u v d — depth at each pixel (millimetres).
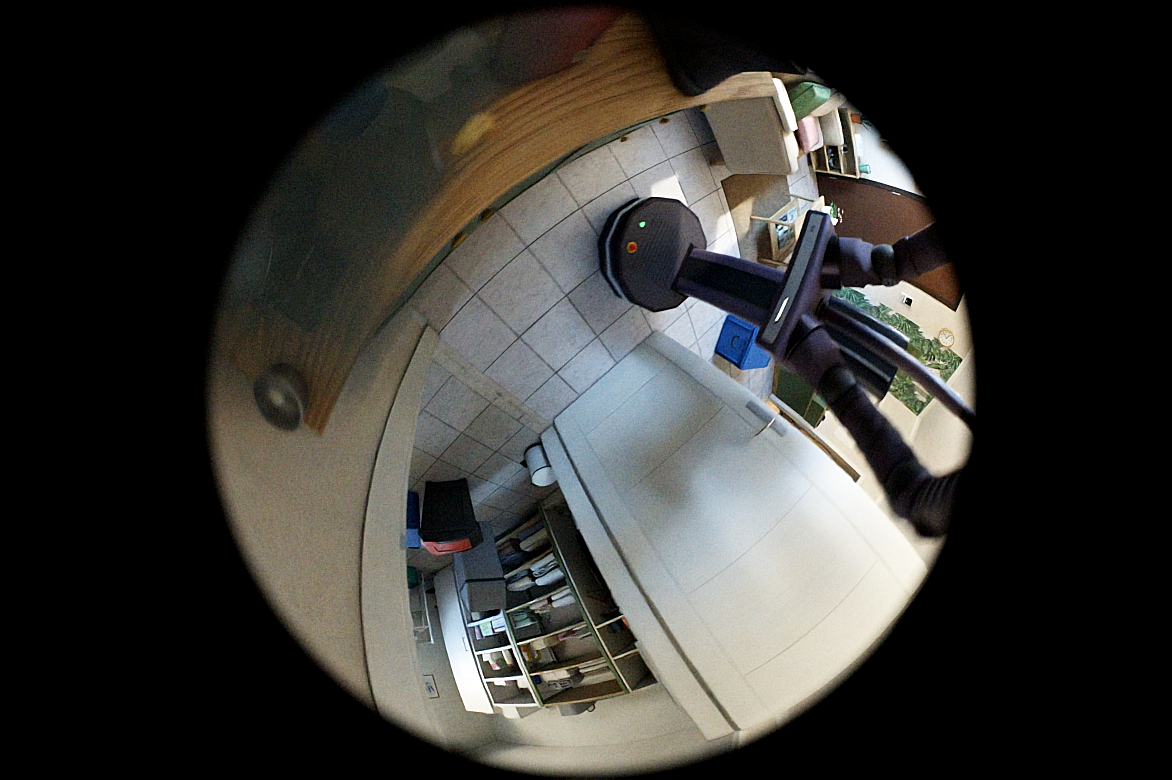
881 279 272
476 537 1332
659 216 901
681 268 1100
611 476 1189
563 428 1553
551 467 1556
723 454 944
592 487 1208
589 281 1225
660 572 799
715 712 284
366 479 317
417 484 1448
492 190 213
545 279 1125
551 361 1405
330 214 127
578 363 1492
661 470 1067
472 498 1768
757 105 421
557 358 1411
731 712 246
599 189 948
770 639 401
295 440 207
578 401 1616
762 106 408
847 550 421
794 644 331
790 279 439
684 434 1102
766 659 352
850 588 327
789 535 606
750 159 742
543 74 120
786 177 1210
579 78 144
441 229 215
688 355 1335
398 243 198
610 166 887
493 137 169
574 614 1721
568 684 1018
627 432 1285
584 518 1160
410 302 888
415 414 576
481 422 1422
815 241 363
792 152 532
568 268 1139
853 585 326
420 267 228
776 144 544
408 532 1242
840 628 254
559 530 1994
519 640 1393
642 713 791
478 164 186
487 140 171
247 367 121
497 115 153
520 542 2189
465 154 172
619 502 1086
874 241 1158
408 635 170
